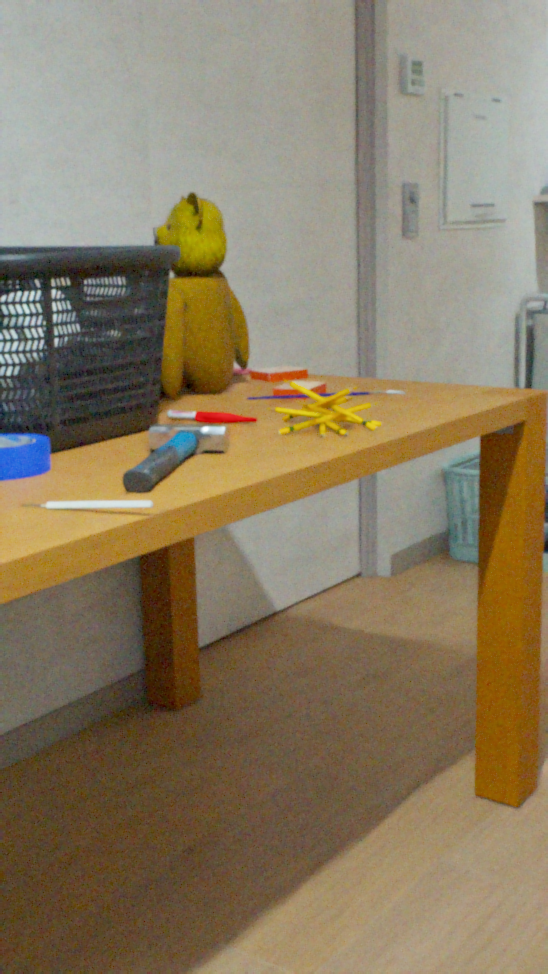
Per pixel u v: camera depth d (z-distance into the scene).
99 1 2.416
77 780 2.366
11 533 1.228
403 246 3.492
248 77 2.955
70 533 1.223
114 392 1.773
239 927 1.864
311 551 3.420
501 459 2.095
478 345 3.953
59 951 1.814
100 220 2.486
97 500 1.363
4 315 1.547
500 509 2.114
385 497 3.588
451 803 2.238
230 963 1.775
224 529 3.077
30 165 2.317
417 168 3.508
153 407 1.797
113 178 2.503
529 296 4.110
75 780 2.366
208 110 2.847
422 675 2.860
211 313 2.091
